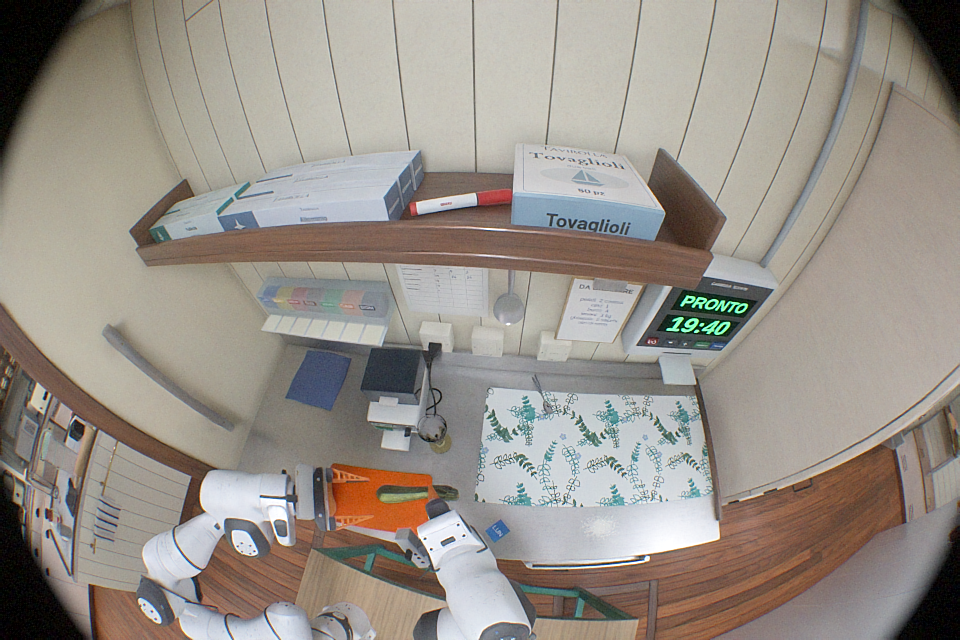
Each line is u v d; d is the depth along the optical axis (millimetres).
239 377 749
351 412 819
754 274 460
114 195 255
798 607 532
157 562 196
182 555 241
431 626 265
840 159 252
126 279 334
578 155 361
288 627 297
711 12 185
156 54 174
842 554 683
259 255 335
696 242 291
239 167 436
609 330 684
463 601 249
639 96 319
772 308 583
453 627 263
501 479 710
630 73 296
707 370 857
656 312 564
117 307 313
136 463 761
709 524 576
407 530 376
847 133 207
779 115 260
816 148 266
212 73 266
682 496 642
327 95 347
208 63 247
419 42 292
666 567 1095
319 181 351
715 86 271
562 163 338
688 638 768
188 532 289
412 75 331
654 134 358
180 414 498
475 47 297
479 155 430
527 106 360
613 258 294
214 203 358
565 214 294
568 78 319
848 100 153
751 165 346
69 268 168
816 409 390
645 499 652
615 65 291
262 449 714
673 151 372
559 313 709
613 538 596
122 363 326
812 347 430
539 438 781
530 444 770
